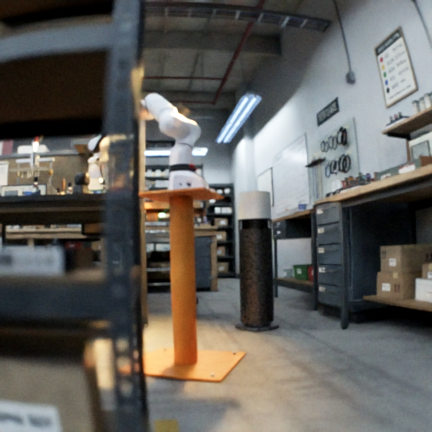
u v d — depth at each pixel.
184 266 1.870
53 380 0.645
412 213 2.669
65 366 0.656
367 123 3.397
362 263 2.717
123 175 0.571
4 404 0.615
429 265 2.065
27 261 0.635
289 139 5.522
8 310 0.534
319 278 3.232
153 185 8.101
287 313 3.388
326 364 1.762
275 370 1.738
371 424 1.016
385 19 2.784
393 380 1.388
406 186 1.834
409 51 2.553
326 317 3.057
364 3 3.065
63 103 0.927
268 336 2.494
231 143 8.558
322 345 2.148
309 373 1.648
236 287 6.095
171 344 2.343
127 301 0.560
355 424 1.042
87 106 0.967
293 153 5.361
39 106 0.925
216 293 5.295
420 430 0.870
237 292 5.345
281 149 5.885
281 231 4.298
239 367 1.820
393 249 2.348
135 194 1.087
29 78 0.750
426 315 2.549
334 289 2.946
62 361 0.653
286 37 5.335
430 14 2.123
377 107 3.191
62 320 3.111
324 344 2.167
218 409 1.291
